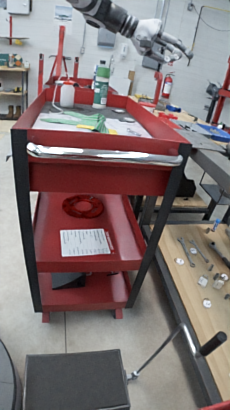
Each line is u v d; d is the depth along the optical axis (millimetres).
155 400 741
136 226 945
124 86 3304
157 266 1129
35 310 867
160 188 648
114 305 931
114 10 458
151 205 1294
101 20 472
